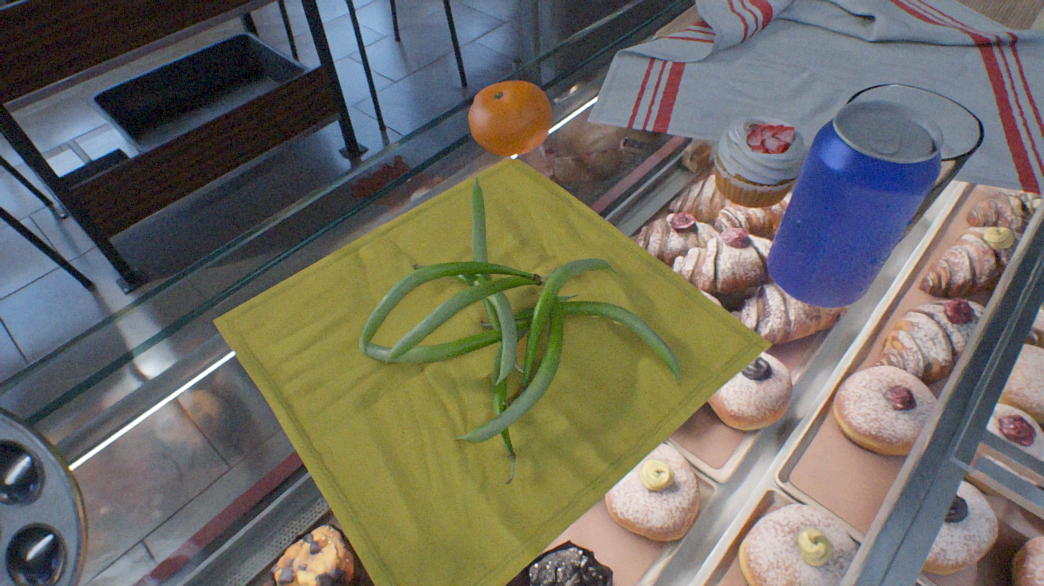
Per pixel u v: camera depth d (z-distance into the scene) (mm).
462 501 318
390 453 337
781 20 640
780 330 678
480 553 301
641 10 1311
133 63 2399
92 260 1687
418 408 355
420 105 2137
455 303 340
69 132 2100
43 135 2093
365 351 369
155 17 1338
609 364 371
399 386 365
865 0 643
